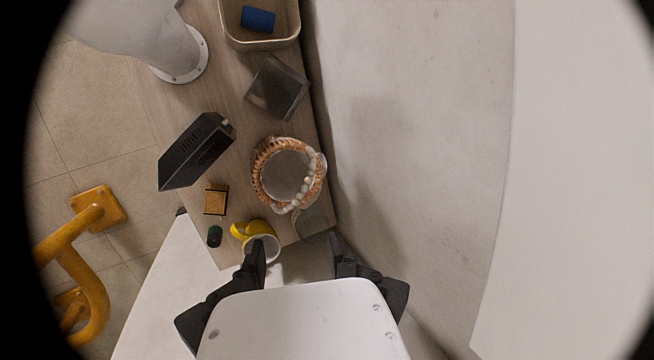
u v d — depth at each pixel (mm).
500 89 152
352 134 413
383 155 338
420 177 274
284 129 532
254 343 82
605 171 52
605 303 57
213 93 434
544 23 54
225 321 94
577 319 67
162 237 1116
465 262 243
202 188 475
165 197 1078
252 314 99
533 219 78
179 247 775
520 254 86
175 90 396
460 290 264
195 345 92
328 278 562
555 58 55
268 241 555
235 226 478
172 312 489
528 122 70
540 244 77
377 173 373
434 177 251
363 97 336
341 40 338
